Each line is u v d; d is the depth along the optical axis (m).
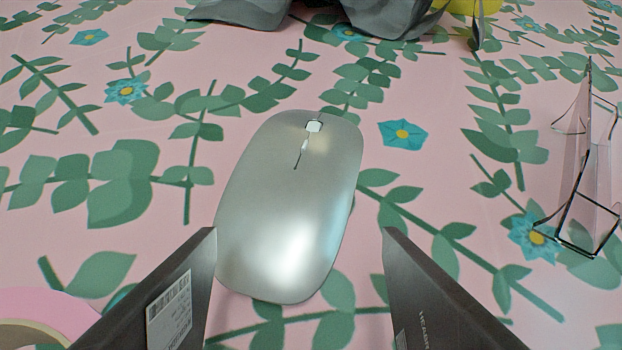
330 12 0.312
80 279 0.141
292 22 0.295
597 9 0.379
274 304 0.141
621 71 0.286
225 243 0.140
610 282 0.154
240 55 0.257
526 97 0.247
